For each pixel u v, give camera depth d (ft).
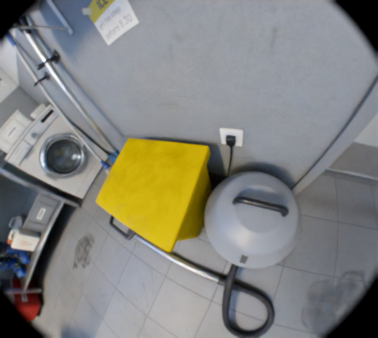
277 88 0.808
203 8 0.535
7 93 2.149
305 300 1.137
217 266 1.937
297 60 0.575
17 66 1.528
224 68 0.862
